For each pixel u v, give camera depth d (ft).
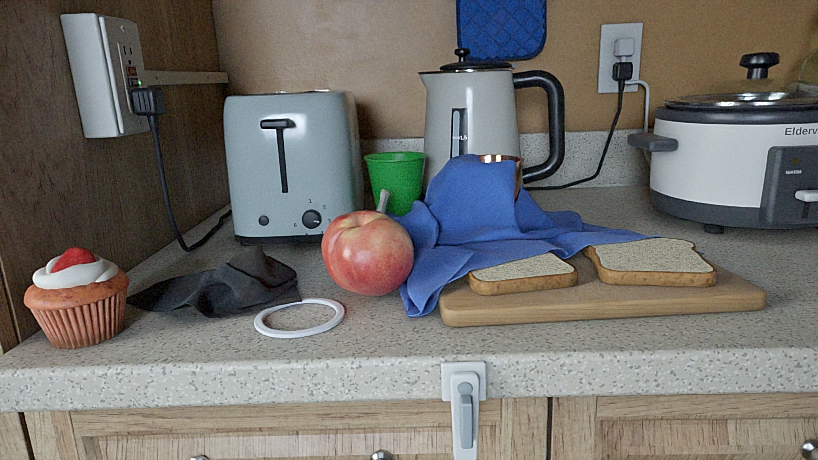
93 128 1.869
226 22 3.137
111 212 2.032
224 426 1.557
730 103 2.131
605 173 3.261
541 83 2.585
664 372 1.361
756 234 2.245
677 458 1.574
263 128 2.094
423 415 1.537
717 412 1.519
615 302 1.523
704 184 2.230
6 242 1.523
